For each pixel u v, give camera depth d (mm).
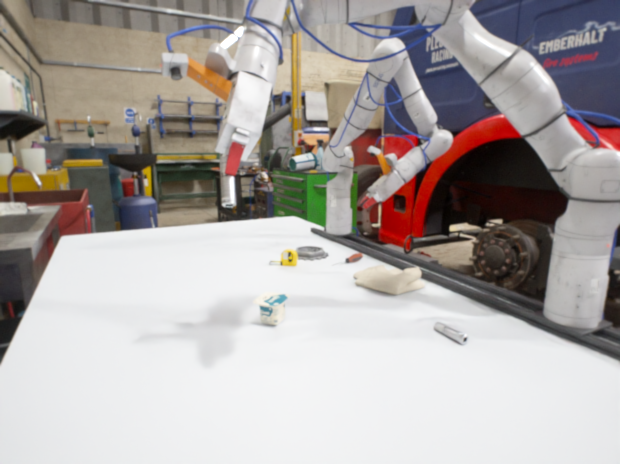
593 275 716
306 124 8209
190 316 851
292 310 882
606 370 648
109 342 738
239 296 964
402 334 771
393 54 712
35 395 581
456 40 725
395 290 958
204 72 586
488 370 647
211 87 601
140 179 4851
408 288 985
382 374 636
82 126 6900
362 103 1263
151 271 1155
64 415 538
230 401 568
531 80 674
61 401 567
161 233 1656
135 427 515
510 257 2173
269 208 4210
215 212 7288
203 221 6418
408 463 457
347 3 654
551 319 772
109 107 7031
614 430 511
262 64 597
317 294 978
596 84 1825
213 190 8178
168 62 563
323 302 928
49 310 881
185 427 515
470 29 723
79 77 6738
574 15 1885
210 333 774
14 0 4777
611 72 1767
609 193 682
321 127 7872
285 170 3291
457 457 466
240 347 720
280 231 1698
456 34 725
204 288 1018
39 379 621
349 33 8992
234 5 7692
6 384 607
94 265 1212
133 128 4688
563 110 720
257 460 461
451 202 3316
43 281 1069
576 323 740
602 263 713
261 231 1698
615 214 691
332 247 1432
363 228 4050
